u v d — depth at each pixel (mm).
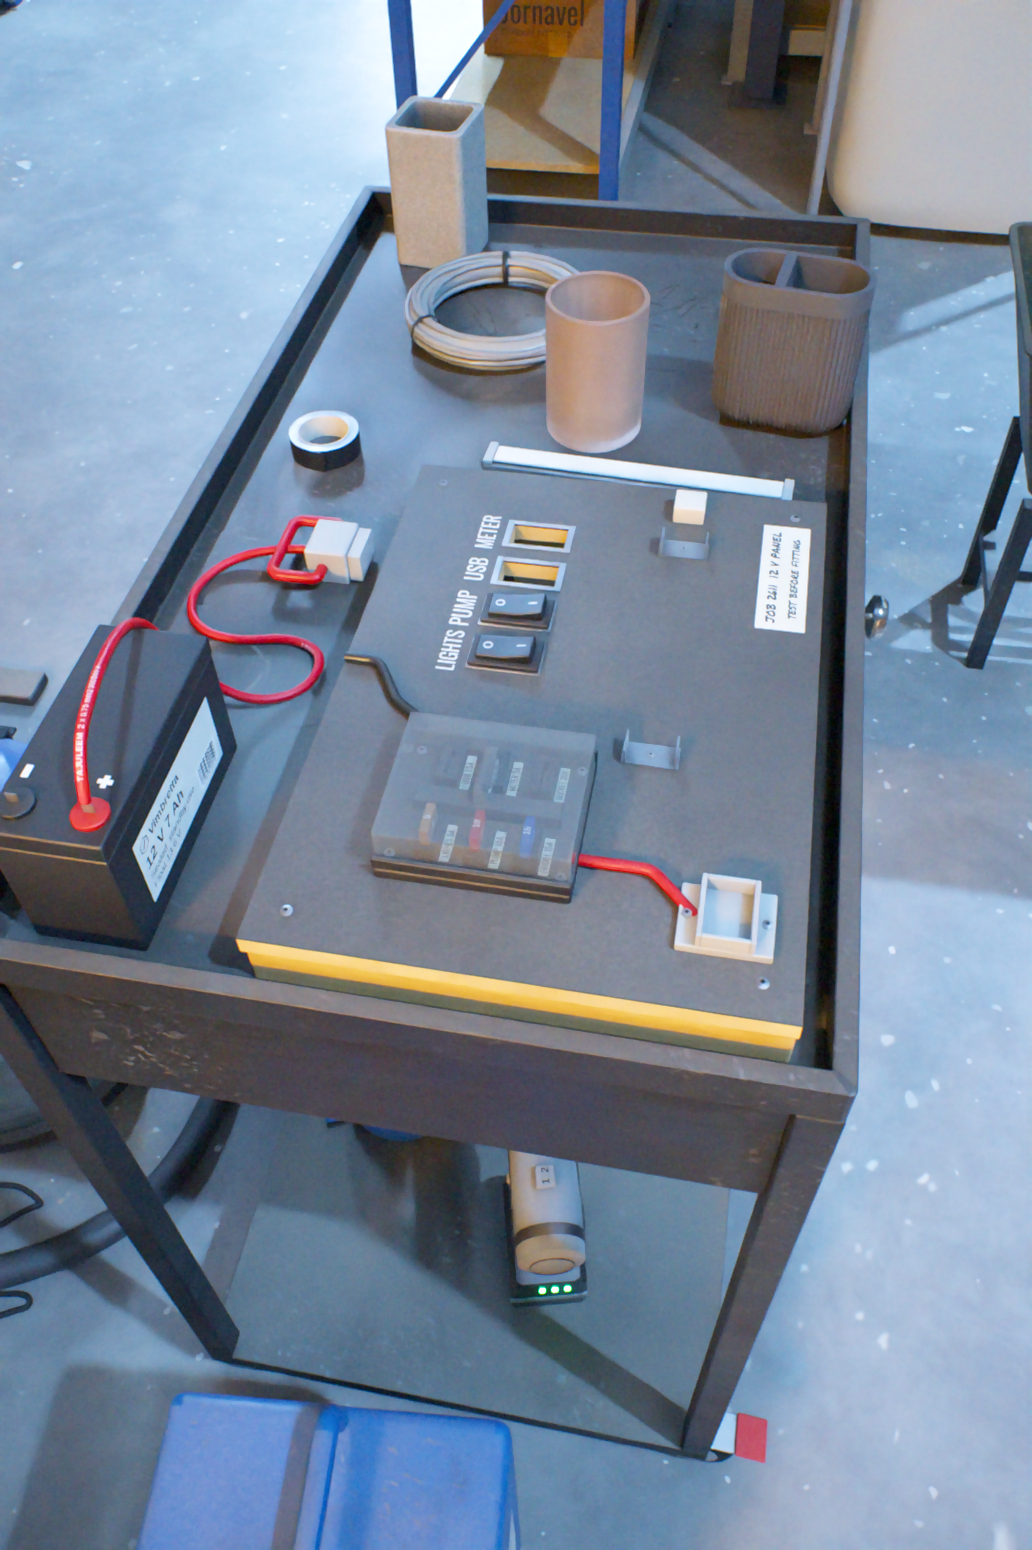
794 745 702
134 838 642
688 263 1148
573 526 831
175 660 689
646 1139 685
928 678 1945
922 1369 1299
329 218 2978
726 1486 1233
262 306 2721
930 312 2642
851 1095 589
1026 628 2013
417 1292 1236
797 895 636
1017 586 2078
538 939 623
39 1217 1424
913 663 1967
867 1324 1329
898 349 2552
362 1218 1286
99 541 2210
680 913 624
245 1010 641
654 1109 656
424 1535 844
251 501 933
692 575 798
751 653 751
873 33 2530
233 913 693
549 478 867
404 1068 676
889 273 2751
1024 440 1739
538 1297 1206
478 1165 1319
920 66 2536
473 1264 1253
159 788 664
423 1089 691
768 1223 718
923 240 2843
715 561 806
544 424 988
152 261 2862
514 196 1190
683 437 973
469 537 828
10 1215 1418
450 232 1117
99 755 645
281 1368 1195
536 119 3029
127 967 643
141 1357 1324
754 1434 1182
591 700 728
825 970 660
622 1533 1209
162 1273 1029
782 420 957
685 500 828
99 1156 848
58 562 2175
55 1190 1444
